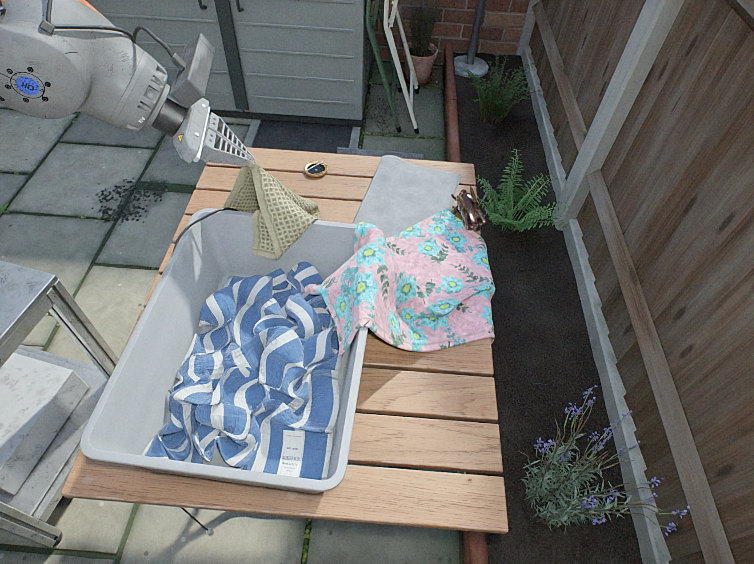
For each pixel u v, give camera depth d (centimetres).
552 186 202.0
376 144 229.0
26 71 49.9
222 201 96.9
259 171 72.3
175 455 63.8
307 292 77.2
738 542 90.6
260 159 105.5
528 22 255.6
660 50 130.6
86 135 224.7
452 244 91.4
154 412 65.8
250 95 224.6
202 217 74.4
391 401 72.0
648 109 136.1
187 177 209.2
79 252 181.1
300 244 78.9
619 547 118.3
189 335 74.2
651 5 127.0
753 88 95.6
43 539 115.4
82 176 207.2
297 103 226.5
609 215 150.4
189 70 57.4
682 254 114.9
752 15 92.1
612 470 130.2
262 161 105.1
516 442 134.2
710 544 94.4
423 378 74.5
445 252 89.9
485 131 224.9
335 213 96.0
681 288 115.3
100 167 211.1
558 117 209.9
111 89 57.1
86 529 124.0
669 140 124.1
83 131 226.5
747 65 98.1
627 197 143.2
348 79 215.5
